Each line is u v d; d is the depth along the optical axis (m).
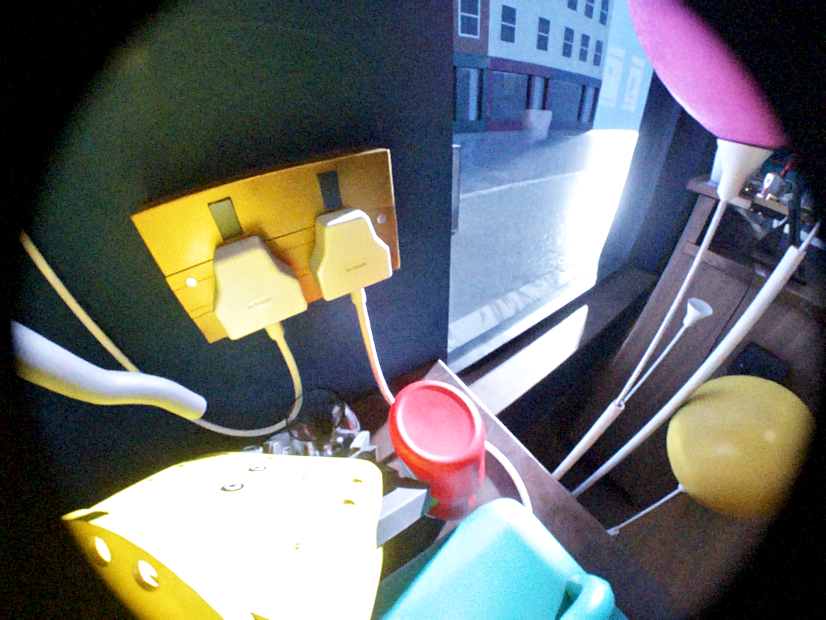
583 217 0.698
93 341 0.143
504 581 0.111
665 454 0.711
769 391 0.270
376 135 0.189
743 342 0.460
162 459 0.218
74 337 0.134
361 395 0.342
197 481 0.084
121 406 0.173
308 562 0.056
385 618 0.103
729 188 0.166
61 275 0.116
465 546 0.127
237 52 0.117
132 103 0.102
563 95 0.427
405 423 0.152
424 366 0.379
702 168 0.801
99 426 0.167
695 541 0.761
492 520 0.136
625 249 1.049
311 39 0.133
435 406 0.160
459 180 0.410
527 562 0.117
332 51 0.142
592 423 0.941
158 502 0.065
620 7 0.375
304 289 0.178
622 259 1.079
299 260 0.166
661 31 0.122
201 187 0.126
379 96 0.174
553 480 0.254
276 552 0.056
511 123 0.403
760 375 0.409
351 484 0.100
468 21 0.278
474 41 0.297
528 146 0.450
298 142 0.163
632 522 0.862
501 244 0.554
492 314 0.682
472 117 0.361
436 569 0.120
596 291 0.952
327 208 0.157
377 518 0.097
